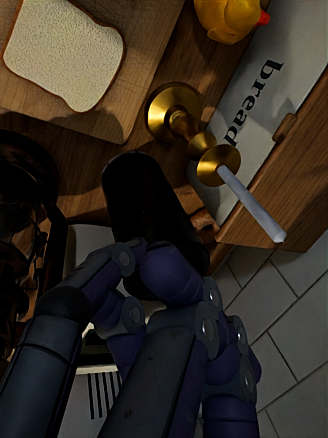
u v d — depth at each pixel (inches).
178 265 4.12
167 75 14.55
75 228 17.73
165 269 4.03
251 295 23.24
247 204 9.45
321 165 13.20
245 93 14.30
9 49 10.96
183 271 4.17
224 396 4.52
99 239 17.63
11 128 13.89
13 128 13.92
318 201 14.94
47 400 3.45
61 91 12.44
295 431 18.23
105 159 16.52
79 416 20.67
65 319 4.11
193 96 15.16
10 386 3.45
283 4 12.86
